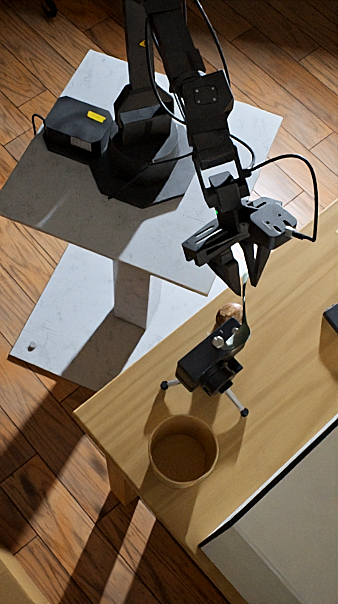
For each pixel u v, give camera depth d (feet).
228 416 3.442
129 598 5.351
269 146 4.301
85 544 5.504
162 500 3.257
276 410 3.466
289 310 3.698
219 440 3.390
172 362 3.545
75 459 5.783
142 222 4.028
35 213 4.019
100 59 4.530
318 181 7.064
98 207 4.056
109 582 5.393
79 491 5.675
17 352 6.103
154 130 3.882
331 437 2.351
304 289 3.754
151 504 3.249
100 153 4.163
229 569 2.871
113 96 4.404
